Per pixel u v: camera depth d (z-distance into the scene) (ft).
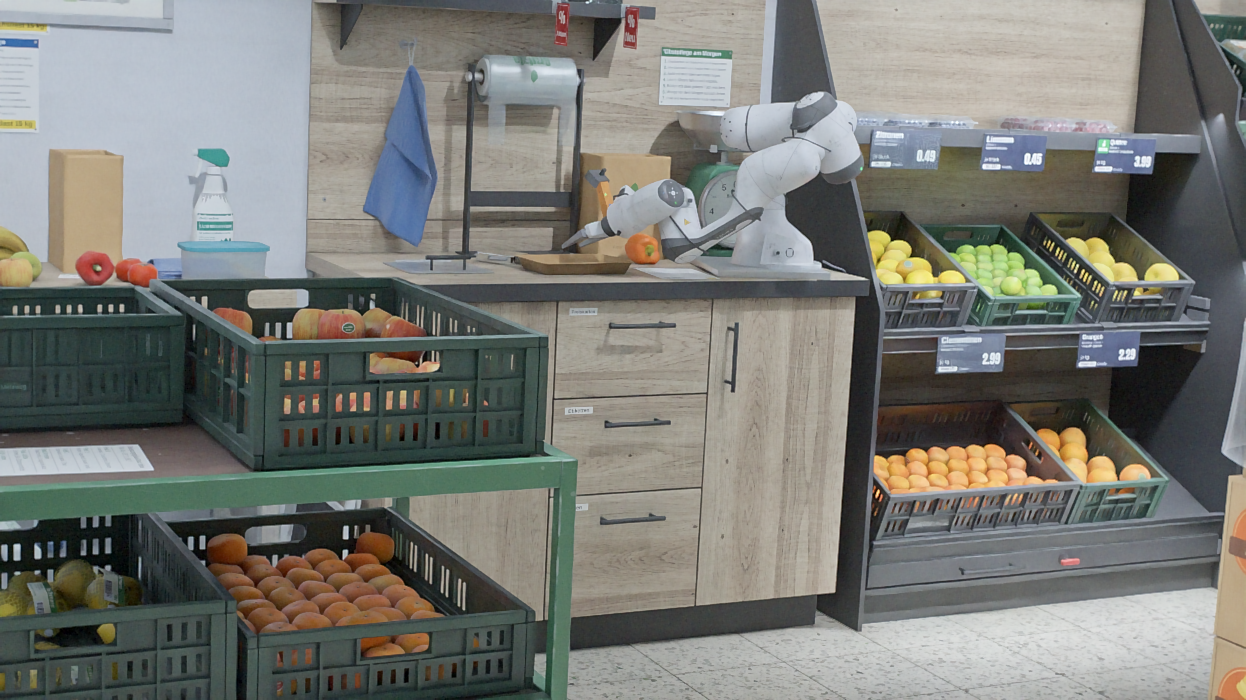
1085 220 17.966
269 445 7.806
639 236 15.370
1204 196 17.556
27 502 7.296
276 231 15.041
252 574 9.531
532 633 8.488
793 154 13.914
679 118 15.924
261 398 7.757
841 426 15.380
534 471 8.218
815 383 15.202
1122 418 18.660
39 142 14.140
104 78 14.267
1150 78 18.167
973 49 17.426
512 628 8.461
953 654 15.254
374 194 15.239
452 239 15.621
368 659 8.174
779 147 14.005
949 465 16.631
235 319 9.408
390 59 15.142
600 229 14.539
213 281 9.547
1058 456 17.286
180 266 14.040
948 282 16.018
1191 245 17.727
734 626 15.526
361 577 9.656
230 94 14.700
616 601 14.742
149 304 9.056
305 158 15.043
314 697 8.119
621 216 14.325
